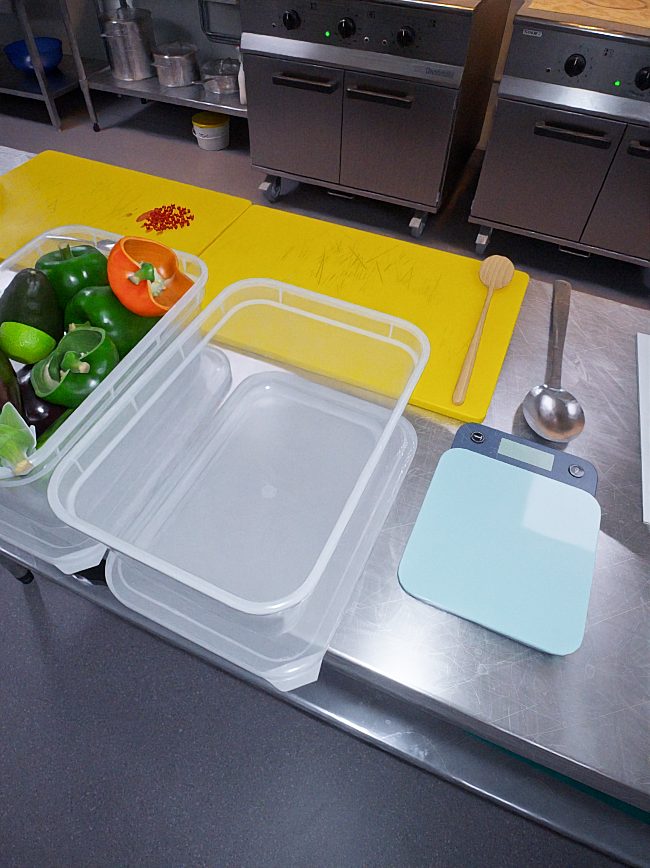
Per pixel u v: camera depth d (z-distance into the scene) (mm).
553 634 442
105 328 508
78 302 509
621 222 2001
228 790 1130
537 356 677
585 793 883
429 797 1127
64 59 3362
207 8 2895
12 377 444
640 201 1921
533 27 1671
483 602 458
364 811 1110
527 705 425
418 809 1113
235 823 1094
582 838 845
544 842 1077
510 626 446
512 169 2031
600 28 1606
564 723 417
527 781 895
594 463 575
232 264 769
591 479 545
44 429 496
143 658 1298
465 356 658
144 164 2875
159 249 548
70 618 1355
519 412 619
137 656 1300
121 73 2908
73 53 2808
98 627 1342
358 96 2021
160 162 2891
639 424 610
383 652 450
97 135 3101
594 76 1725
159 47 2833
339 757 1173
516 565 480
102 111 3322
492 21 2057
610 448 588
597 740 409
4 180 921
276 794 1127
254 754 1174
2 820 1084
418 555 485
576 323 719
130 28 2744
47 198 882
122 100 3434
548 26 1652
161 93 2818
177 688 1257
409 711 963
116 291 499
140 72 2910
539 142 1924
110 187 906
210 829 1086
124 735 1192
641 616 471
